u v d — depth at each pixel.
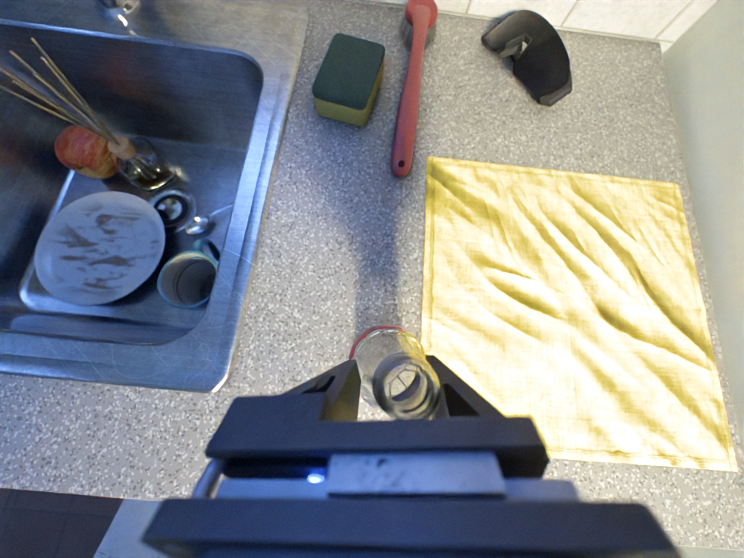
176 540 0.053
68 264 0.421
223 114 0.423
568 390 0.257
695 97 0.339
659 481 0.244
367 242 0.283
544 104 0.319
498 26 0.334
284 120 0.310
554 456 0.243
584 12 0.350
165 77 0.372
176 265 0.357
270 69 0.326
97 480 0.222
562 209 0.303
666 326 0.277
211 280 0.428
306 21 0.347
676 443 0.251
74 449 0.226
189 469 0.227
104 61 0.358
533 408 0.252
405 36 0.338
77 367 0.237
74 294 0.405
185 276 0.382
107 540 0.350
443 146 0.315
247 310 0.260
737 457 0.252
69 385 0.237
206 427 0.235
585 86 0.348
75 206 0.433
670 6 0.336
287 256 0.275
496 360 0.259
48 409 0.232
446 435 0.063
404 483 0.058
